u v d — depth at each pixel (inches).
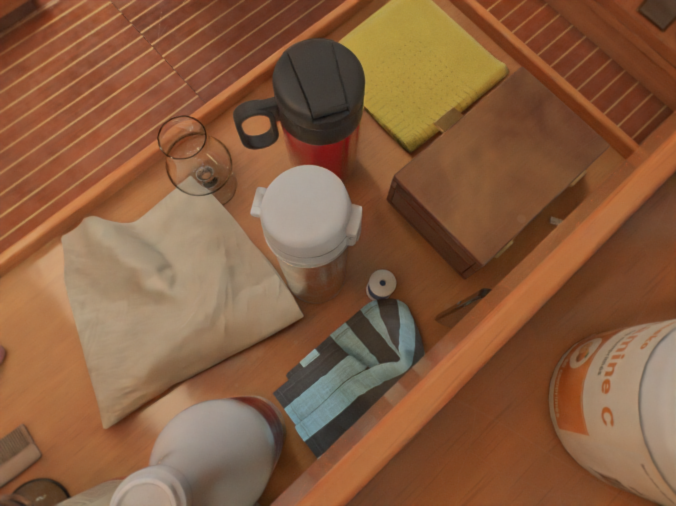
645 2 51.55
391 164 22.06
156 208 20.77
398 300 19.75
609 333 6.09
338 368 19.23
